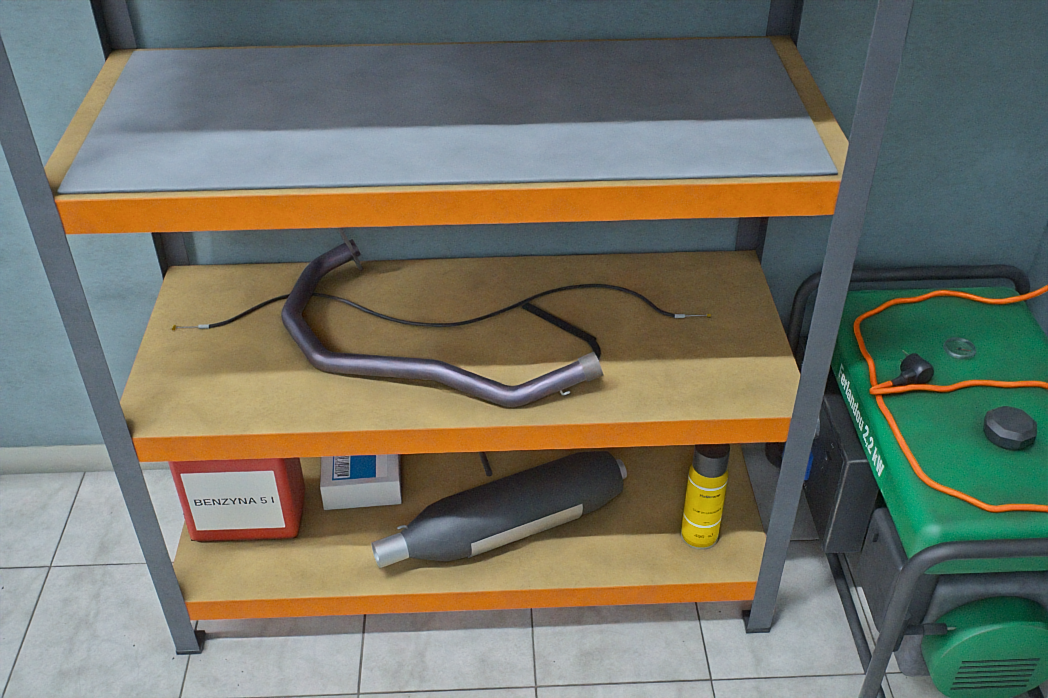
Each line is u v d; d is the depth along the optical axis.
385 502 1.984
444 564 1.884
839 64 1.747
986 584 1.652
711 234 1.945
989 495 1.517
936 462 1.566
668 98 1.512
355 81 1.555
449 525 1.824
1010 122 1.827
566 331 1.768
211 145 1.414
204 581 1.857
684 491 2.013
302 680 1.869
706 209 1.373
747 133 1.435
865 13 1.694
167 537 2.115
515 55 1.620
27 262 1.921
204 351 1.731
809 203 1.373
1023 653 1.661
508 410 1.624
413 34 1.685
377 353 1.726
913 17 1.702
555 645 1.922
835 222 1.390
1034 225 1.963
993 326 1.807
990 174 1.890
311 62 1.604
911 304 1.854
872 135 1.313
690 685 1.860
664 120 1.463
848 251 1.420
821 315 1.486
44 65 1.691
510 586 1.847
